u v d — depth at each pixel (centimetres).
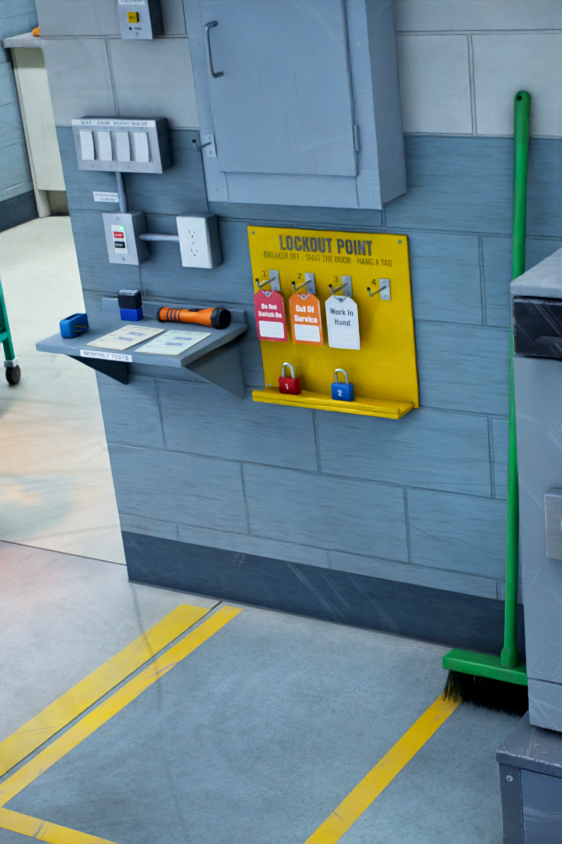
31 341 575.6
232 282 333.0
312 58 287.0
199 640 355.5
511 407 297.6
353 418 331.3
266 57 291.8
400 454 328.9
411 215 304.3
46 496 440.4
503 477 318.1
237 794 298.6
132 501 374.8
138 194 336.3
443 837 280.7
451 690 320.2
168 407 356.7
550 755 258.5
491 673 313.4
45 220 752.0
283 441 343.6
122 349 324.8
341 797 294.7
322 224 315.6
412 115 295.5
